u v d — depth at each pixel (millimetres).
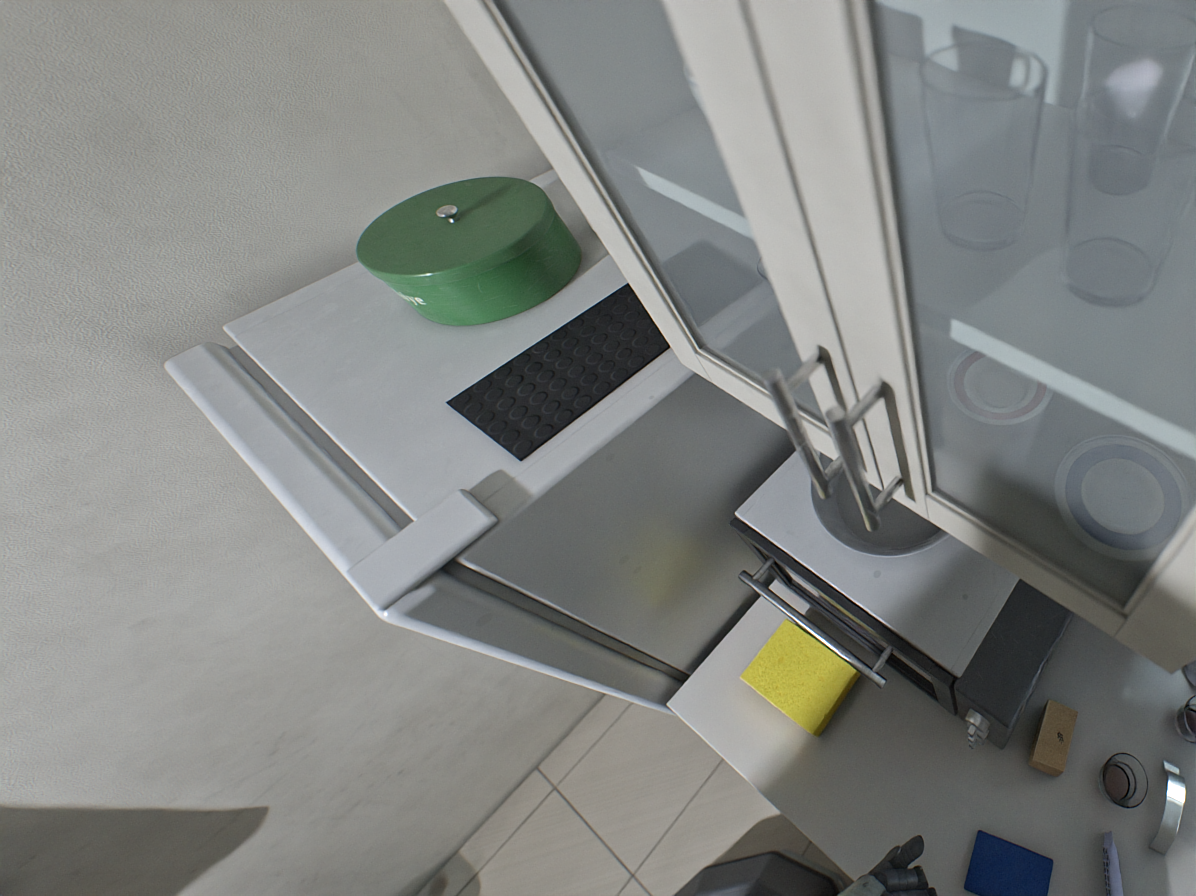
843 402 425
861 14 187
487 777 1420
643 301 535
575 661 703
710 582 876
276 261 735
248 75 653
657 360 670
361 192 774
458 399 623
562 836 1464
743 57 227
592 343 679
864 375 371
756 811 1505
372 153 767
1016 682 670
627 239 451
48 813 777
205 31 617
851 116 216
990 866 767
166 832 901
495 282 673
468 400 623
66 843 806
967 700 671
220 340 723
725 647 944
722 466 781
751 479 851
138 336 667
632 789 1529
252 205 698
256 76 658
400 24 737
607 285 750
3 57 531
